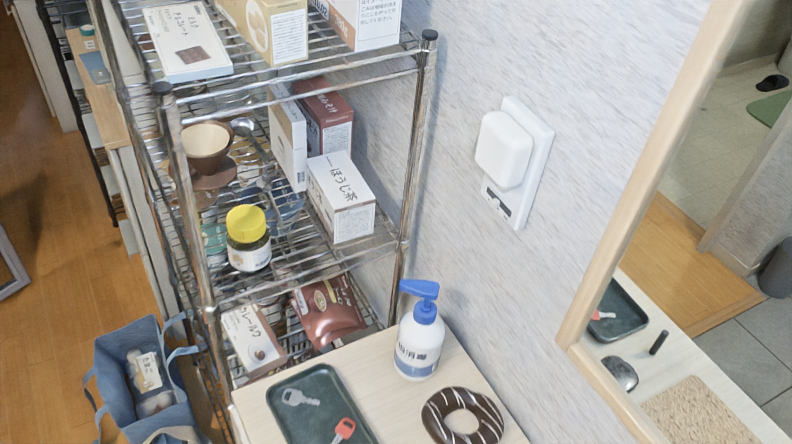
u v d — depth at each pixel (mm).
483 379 952
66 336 2026
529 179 694
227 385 1034
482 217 842
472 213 863
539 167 681
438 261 1006
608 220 625
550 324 772
